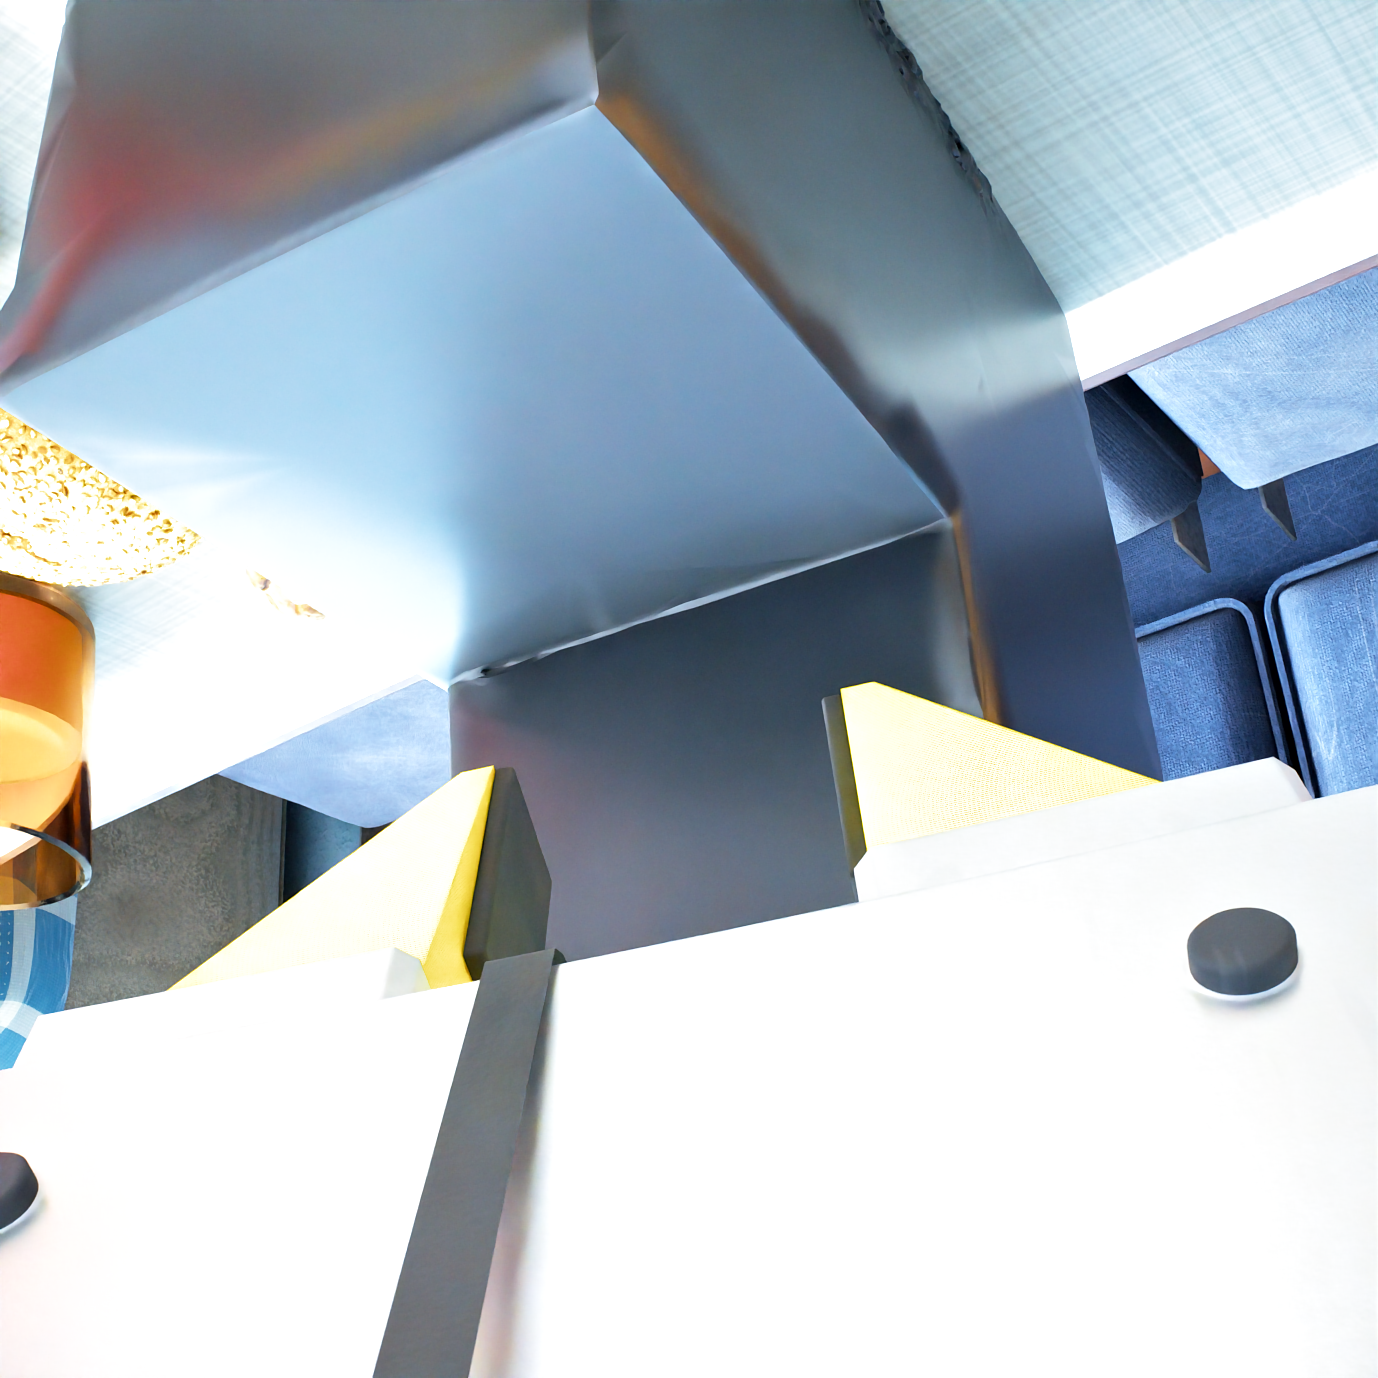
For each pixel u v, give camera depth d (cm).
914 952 10.5
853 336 23.3
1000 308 32.9
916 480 24.3
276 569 25.0
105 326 20.2
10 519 38.2
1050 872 10.9
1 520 38.3
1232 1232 7.9
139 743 56.8
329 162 19.2
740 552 25.6
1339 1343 7.2
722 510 24.6
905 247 27.4
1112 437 102.5
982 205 34.4
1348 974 9.3
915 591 25.1
